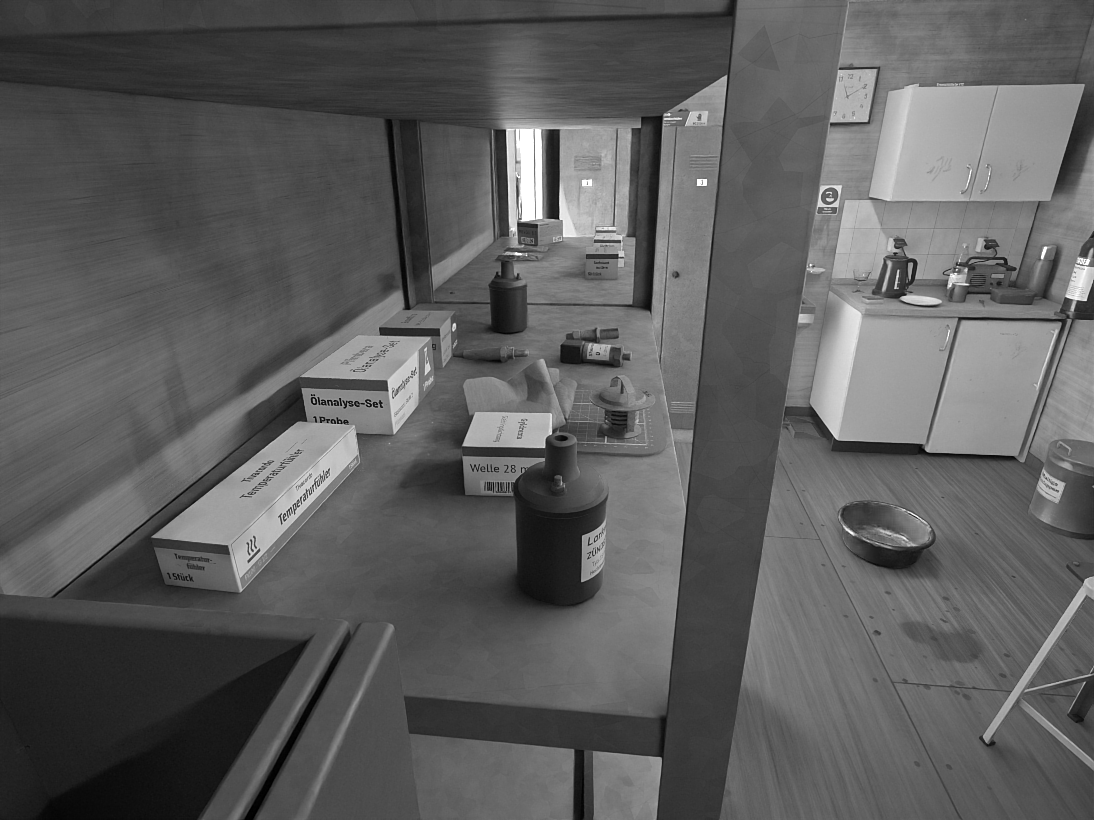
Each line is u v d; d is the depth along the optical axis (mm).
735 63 203
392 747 157
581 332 931
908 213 3631
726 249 227
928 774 1827
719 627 295
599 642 377
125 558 458
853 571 2689
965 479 3404
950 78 3356
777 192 217
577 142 3222
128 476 507
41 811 188
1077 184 3251
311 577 436
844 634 2347
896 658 2236
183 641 157
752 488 264
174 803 184
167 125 537
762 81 204
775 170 215
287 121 730
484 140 1802
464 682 350
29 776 184
